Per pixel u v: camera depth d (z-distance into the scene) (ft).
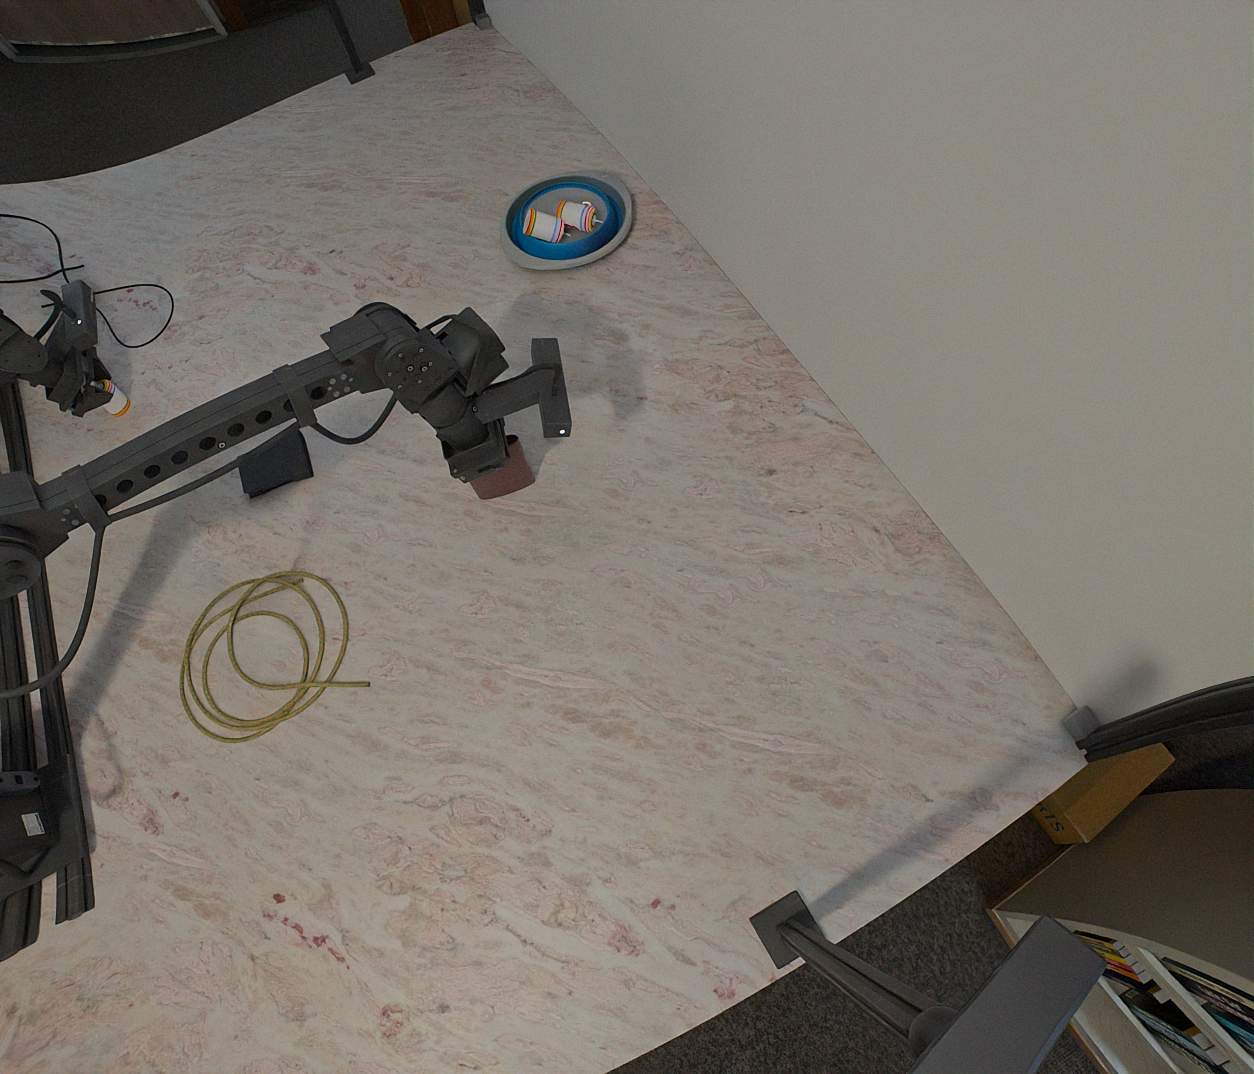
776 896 2.396
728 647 2.766
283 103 4.607
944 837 2.429
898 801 2.492
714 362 3.338
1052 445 2.081
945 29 1.629
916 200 2.088
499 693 2.756
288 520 3.148
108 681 2.886
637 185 3.875
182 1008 2.340
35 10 9.879
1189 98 1.296
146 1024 2.334
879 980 1.171
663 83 3.102
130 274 3.984
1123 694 2.262
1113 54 1.359
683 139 3.231
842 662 2.711
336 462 3.257
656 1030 2.242
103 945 2.446
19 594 3.103
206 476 1.939
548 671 2.778
